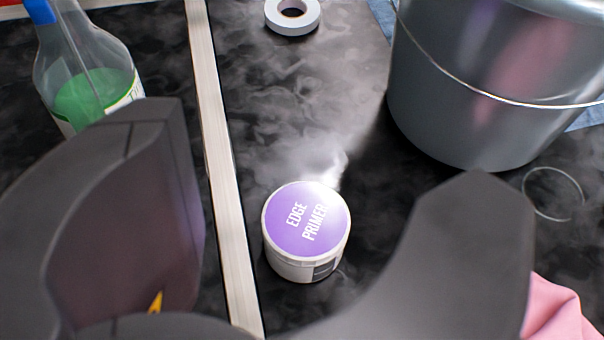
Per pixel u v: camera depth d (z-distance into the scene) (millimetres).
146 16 681
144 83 617
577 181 562
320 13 695
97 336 89
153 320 91
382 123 596
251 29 674
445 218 100
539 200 547
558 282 497
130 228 118
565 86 405
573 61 376
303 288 485
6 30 659
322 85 625
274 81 626
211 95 610
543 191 554
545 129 471
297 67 640
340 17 693
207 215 524
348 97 616
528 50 375
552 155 580
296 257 432
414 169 563
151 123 123
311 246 437
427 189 550
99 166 106
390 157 571
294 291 483
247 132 582
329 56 652
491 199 108
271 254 460
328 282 489
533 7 321
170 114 130
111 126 122
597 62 379
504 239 97
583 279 500
